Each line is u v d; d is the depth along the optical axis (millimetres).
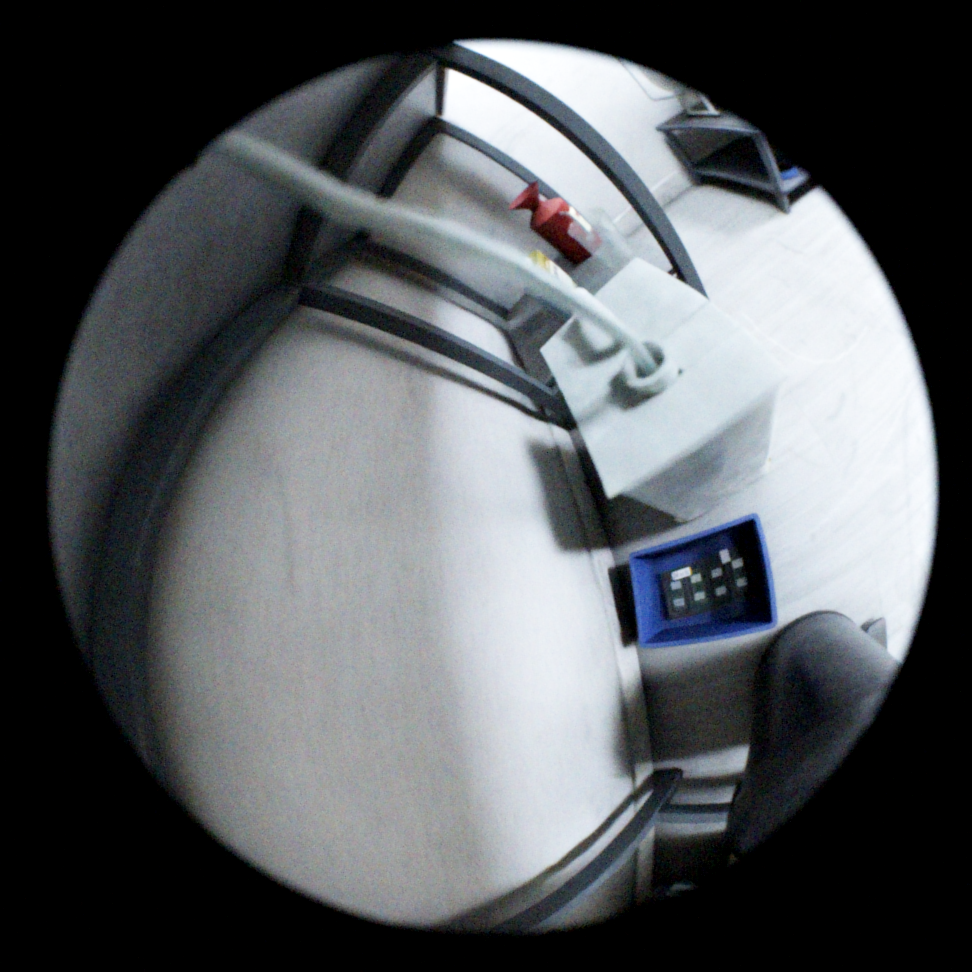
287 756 111
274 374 296
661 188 413
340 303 344
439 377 547
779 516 297
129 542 62
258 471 236
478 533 404
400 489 357
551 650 370
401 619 270
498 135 313
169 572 119
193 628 117
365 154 183
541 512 528
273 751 106
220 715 92
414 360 524
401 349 516
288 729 131
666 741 329
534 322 739
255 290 205
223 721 90
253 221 105
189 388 134
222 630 140
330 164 127
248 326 203
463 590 339
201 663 107
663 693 391
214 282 111
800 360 247
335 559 257
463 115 231
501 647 325
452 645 289
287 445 274
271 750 105
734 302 365
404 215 73
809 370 232
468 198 528
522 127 283
